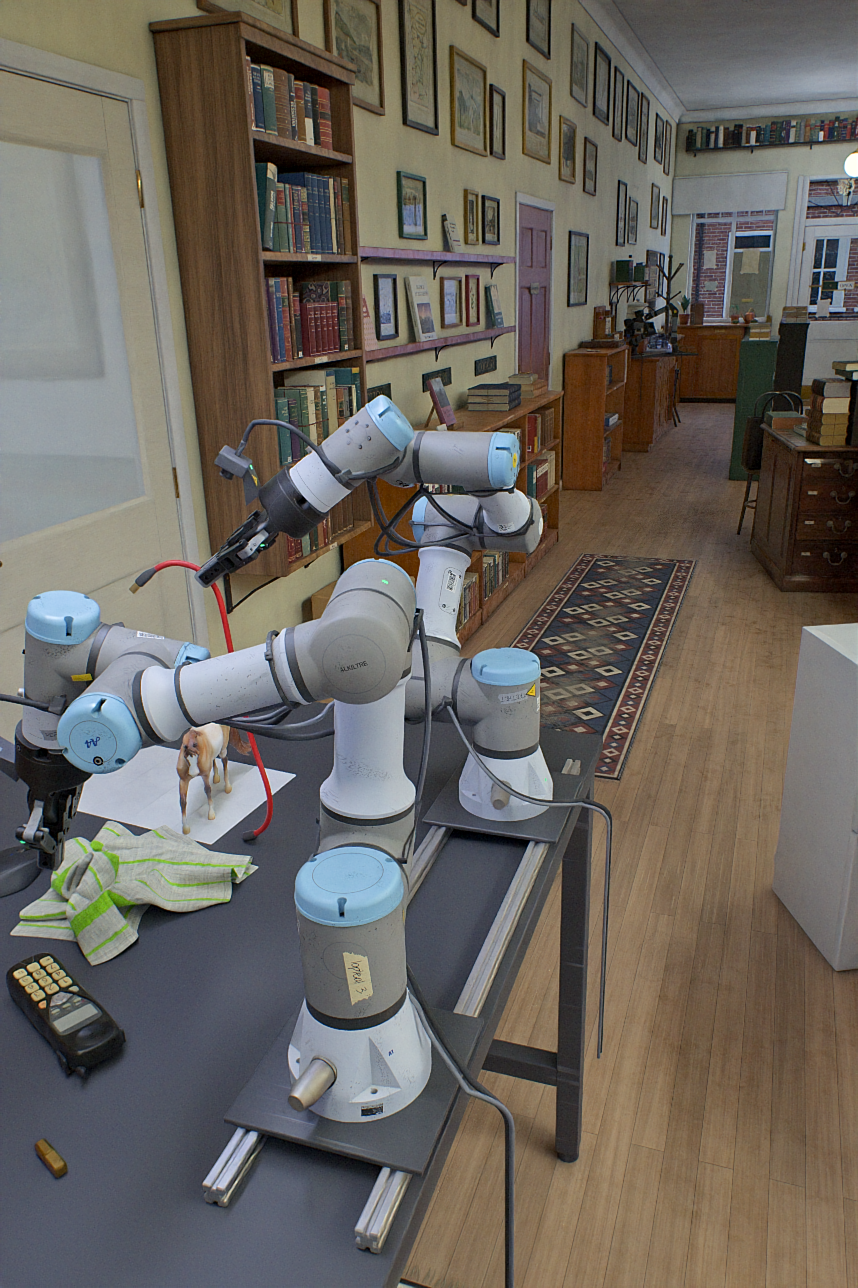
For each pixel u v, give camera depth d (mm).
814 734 2350
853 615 4749
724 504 7148
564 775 1383
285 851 1263
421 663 1275
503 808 1263
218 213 2643
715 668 4149
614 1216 1731
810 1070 2037
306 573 3680
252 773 1468
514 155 5731
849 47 9000
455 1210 1750
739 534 6292
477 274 5287
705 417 11647
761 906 2572
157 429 2722
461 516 1327
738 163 12271
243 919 1128
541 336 6787
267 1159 816
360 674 728
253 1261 731
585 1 6977
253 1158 812
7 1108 874
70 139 2296
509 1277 893
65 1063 899
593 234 8103
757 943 2430
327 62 2893
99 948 1068
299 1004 954
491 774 1215
